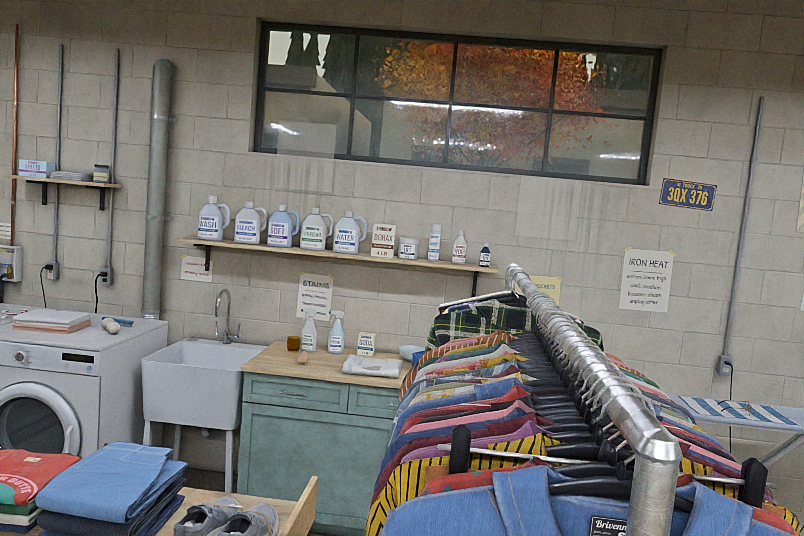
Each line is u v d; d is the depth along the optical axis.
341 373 3.347
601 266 3.732
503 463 0.674
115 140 3.912
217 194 3.889
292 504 1.944
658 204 3.671
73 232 3.992
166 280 3.970
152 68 3.848
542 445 0.672
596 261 3.732
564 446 0.673
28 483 1.723
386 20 3.702
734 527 0.566
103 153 3.926
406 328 3.868
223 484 3.897
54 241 3.987
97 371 3.142
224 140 3.853
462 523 0.594
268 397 3.334
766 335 3.689
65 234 3.998
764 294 3.668
